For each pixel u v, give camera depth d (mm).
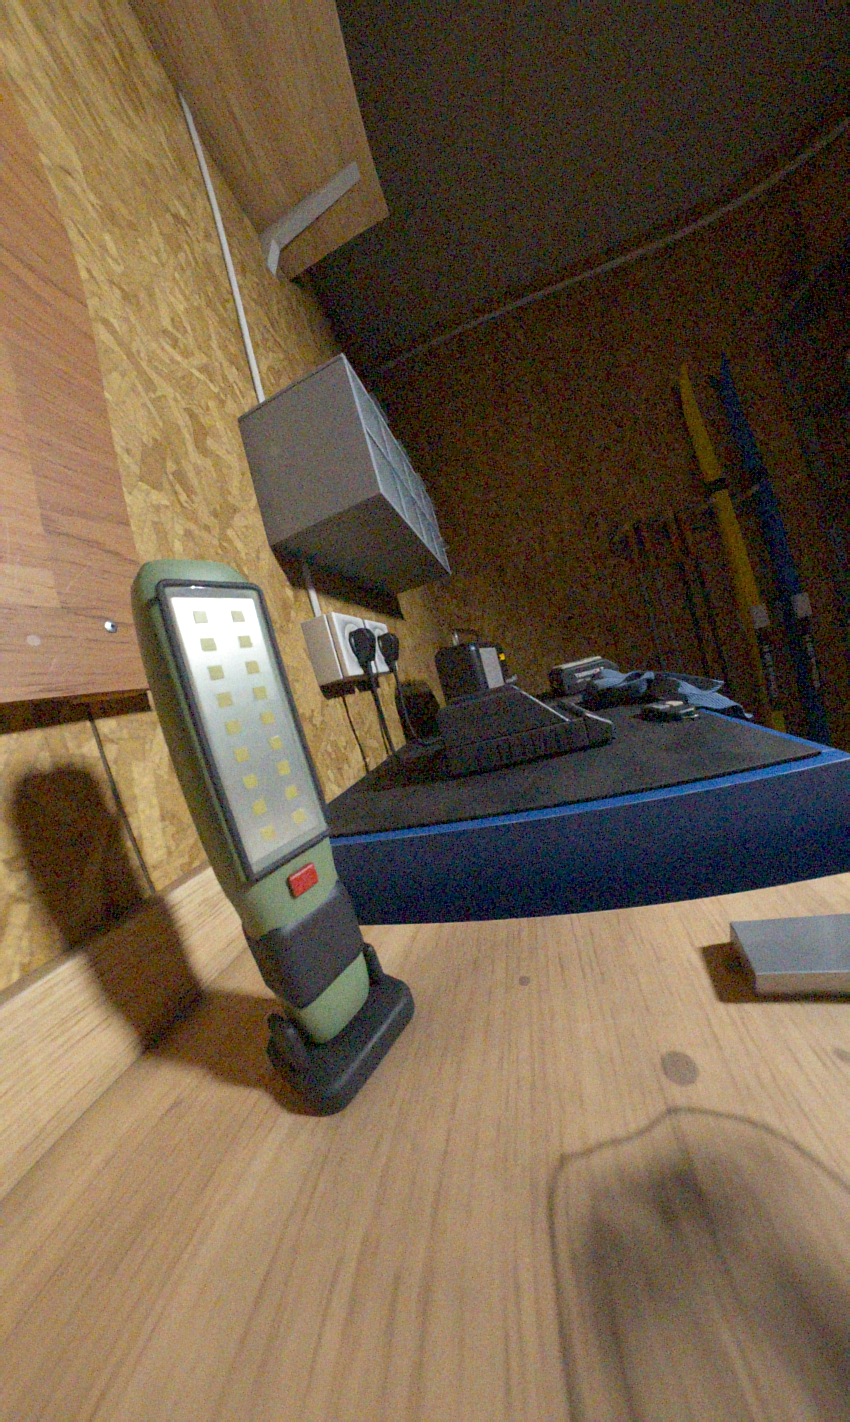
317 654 430
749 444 904
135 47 349
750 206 845
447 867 247
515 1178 83
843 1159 69
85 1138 115
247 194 493
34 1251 90
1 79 186
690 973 131
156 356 284
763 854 188
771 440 938
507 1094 107
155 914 182
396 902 263
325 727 430
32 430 160
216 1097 126
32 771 157
